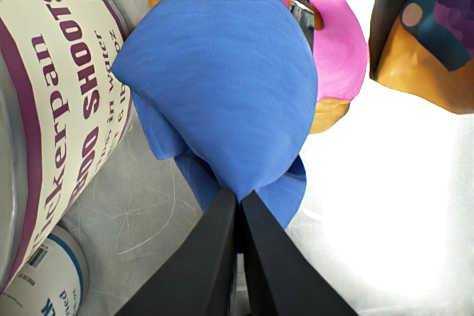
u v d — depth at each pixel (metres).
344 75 0.189
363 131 0.264
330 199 0.272
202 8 0.150
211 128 0.116
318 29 0.228
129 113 0.292
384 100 0.260
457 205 0.252
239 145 0.109
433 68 0.230
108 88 0.234
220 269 0.078
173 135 0.179
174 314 0.065
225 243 0.084
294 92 0.128
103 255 0.321
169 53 0.146
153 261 0.310
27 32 0.165
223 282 0.081
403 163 0.259
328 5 0.231
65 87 0.179
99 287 0.323
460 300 0.255
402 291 0.264
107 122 0.234
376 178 0.264
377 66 0.255
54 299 0.273
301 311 0.063
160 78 0.144
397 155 0.260
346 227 0.271
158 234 0.307
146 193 0.308
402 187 0.260
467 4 0.200
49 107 0.162
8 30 0.153
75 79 0.191
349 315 0.062
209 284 0.071
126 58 0.160
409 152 0.258
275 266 0.075
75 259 0.312
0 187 0.136
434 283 0.258
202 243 0.083
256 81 0.124
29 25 0.170
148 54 0.153
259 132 0.112
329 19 0.223
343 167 0.269
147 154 0.306
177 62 0.142
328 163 0.271
